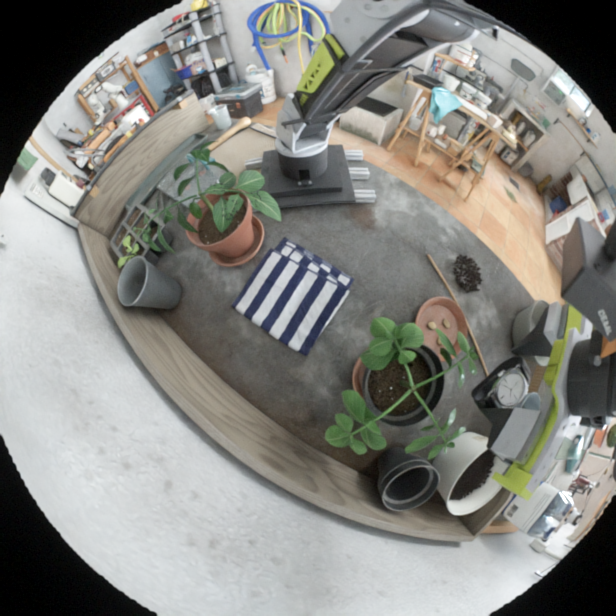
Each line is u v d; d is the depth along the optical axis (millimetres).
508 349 334
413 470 267
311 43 731
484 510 194
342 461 307
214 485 149
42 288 93
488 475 240
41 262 100
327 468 264
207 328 339
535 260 1299
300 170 339
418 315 323
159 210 380
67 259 183
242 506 144
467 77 781
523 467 63
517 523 140
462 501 228
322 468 256
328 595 60
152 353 221
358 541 158
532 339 129
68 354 106
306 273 348
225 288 349
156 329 283
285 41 687
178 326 339
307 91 124
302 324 336
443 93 636
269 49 872
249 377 328
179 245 363
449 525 196
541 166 1204
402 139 1461
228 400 278
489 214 1350
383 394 249
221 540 88
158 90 1125
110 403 127
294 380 328
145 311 296
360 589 72
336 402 323
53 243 145
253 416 286
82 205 230
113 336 210
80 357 123
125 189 340
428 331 336
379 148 1426
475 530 168
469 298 349
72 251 212
